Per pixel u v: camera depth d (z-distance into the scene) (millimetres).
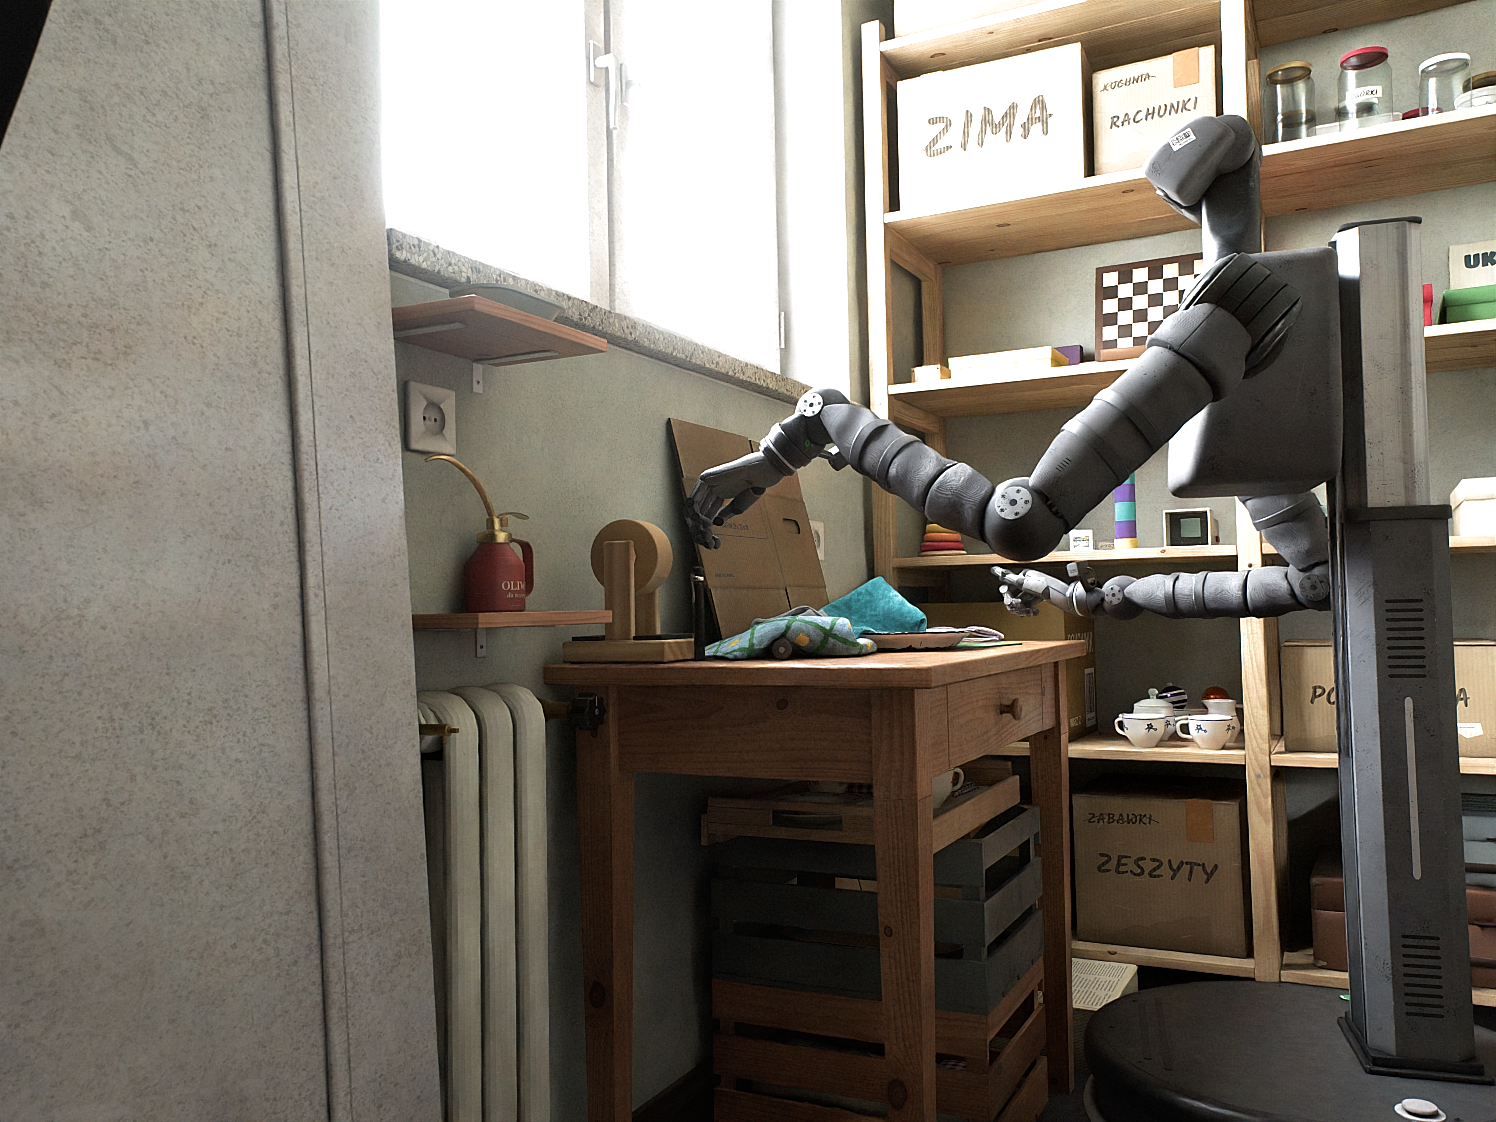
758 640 1604
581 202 2033
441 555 1457
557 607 1662
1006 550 1354
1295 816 2694
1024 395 2730
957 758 1557
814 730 1469
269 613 1100
